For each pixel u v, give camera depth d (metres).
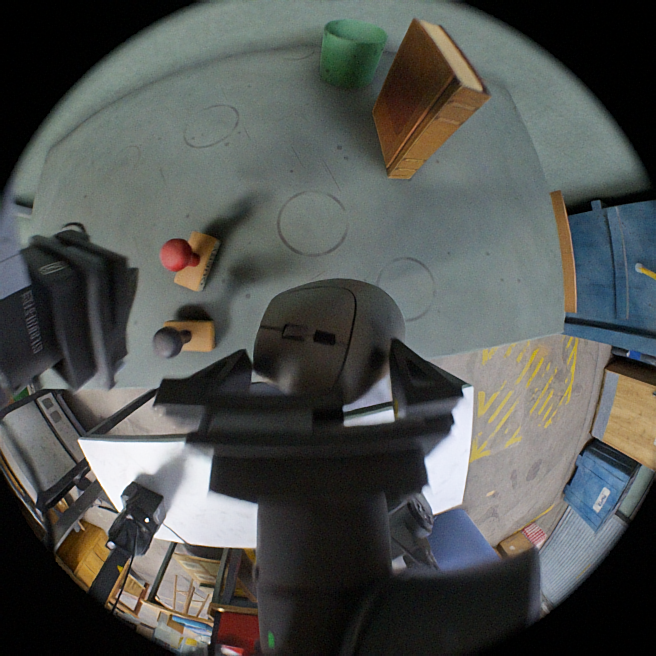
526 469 1.604
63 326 0.066
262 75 0.222
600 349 1.551
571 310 0.647
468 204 0.277
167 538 0.440
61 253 0.068
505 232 0.287
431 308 0.291
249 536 0.452
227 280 0.265
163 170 0.234
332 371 0.140
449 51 0.087
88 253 0.084
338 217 0.267
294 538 0.065
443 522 1.450
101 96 0.154
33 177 0.199
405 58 0.125
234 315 0.271
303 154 0.251
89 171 0.211
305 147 0.250
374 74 0.236
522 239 0.291
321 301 0.149
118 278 0.089
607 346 1.571
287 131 0.244
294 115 0.241
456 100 0.109
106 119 0.194
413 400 0.117
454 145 0.263
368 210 0.268
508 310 0.303
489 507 1.619
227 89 0.221
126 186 0.229
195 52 0.171
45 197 0.196
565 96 0.172
